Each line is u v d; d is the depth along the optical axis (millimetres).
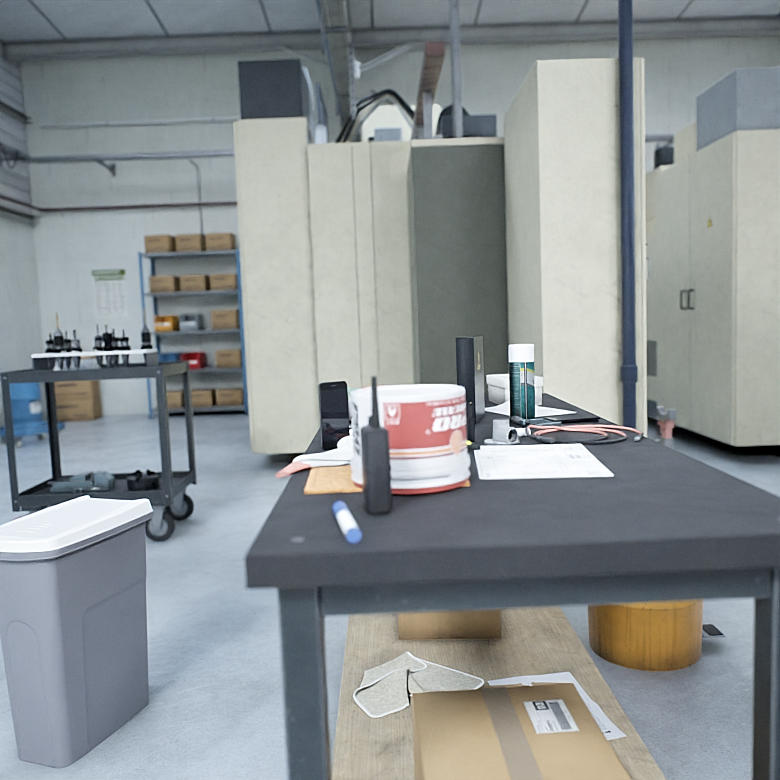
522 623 2103
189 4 7913
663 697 2049
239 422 8241
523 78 9096
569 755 1130
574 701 1288
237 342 9351
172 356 9266
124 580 1989
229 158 9137
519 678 1780
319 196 5277
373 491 976
